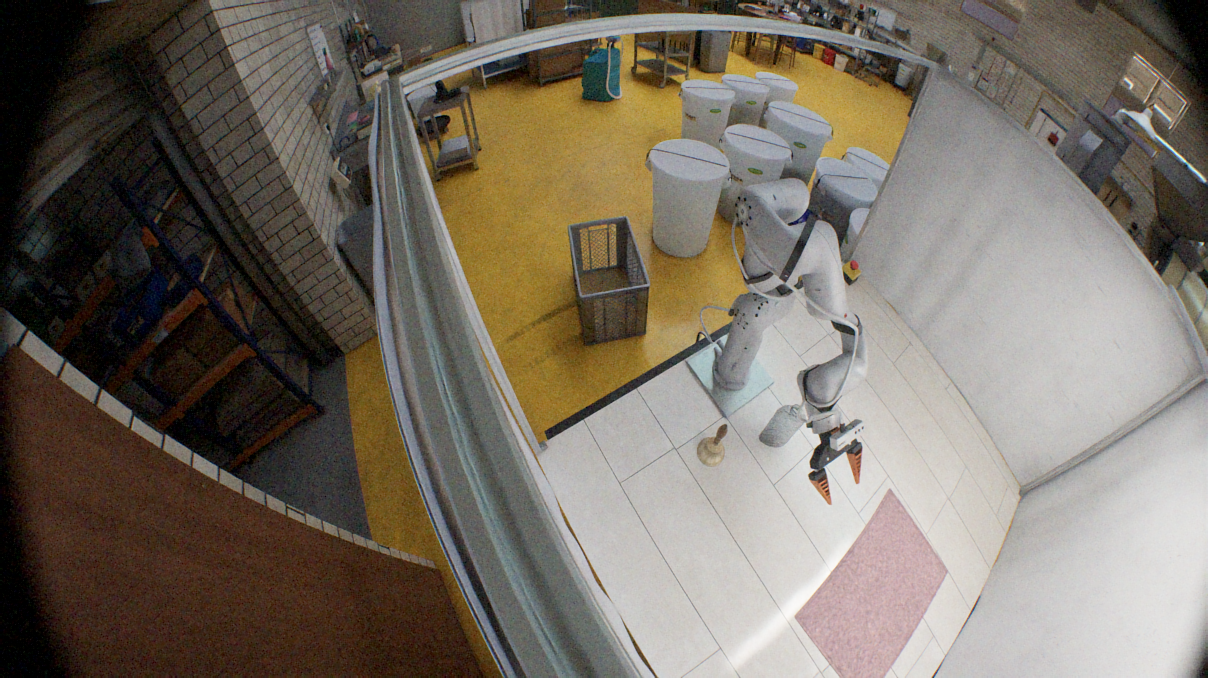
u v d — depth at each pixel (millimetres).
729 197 2763
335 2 2632
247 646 358
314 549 751
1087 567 370
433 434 83
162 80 489
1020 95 4070
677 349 2285
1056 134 3649
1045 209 576
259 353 1411
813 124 2560
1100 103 2324
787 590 827
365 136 2178
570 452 1017
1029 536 687
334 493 1741
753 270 798
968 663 556
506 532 77
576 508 941
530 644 62
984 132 665
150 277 851
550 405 2087
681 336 2334
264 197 1205
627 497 959
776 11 5149
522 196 3082
